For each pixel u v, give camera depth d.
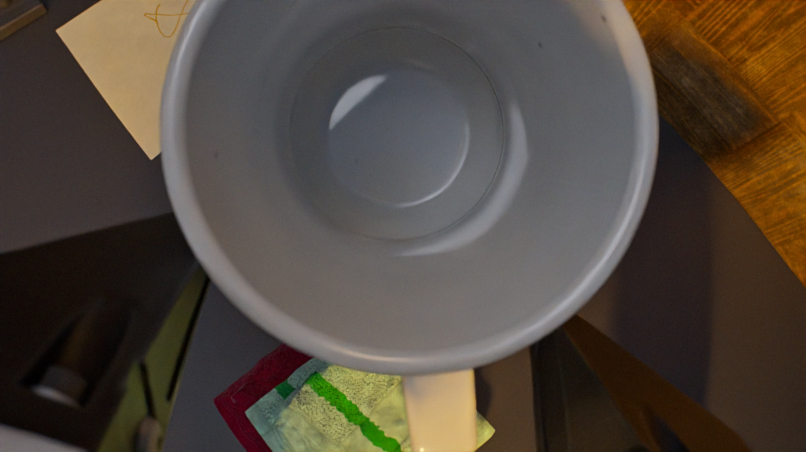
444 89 0.162
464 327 0.080
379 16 0.116
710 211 0.456
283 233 0.094
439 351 0.074
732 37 0.353
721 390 0.393
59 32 0.364
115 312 0.051
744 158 0.431
